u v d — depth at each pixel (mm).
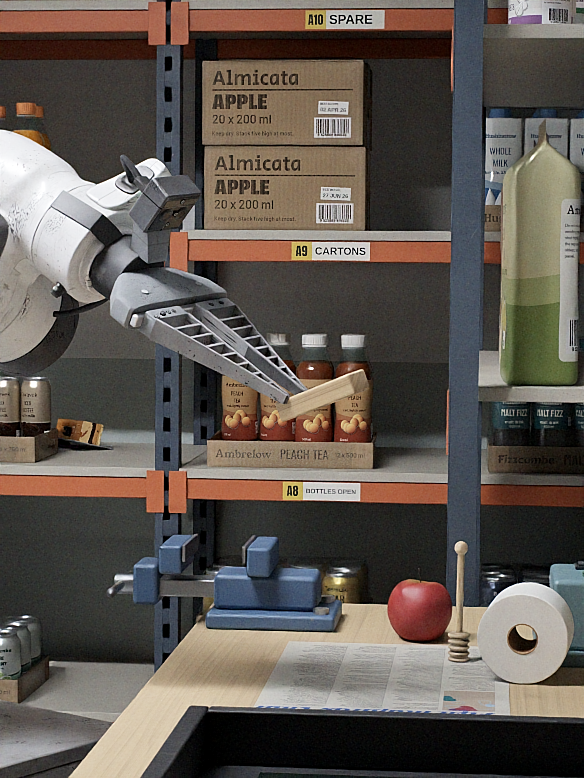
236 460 3251
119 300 1516
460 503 2104
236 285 3665
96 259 1568
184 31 3176
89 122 3675
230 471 3218
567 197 2143
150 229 1541
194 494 3229
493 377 2318
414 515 3658
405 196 3622
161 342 1510
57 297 1589
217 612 1923
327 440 3325
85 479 3247
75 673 3576
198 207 3615
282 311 3659
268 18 3167
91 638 3738
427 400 3642
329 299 3649
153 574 1944
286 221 3216
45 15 3205
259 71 3202
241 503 3691
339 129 3192
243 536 3694
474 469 2100
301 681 1679
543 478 3165
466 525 2105
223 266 3666
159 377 3219
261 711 1252
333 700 1607
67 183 1597
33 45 3632
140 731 1498
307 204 3211
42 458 3346
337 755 1247
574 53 2251
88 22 3198
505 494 3176
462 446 2100
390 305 3638
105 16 3194
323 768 1248
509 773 1236
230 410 3397
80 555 3730
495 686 1665
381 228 3630
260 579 1932
